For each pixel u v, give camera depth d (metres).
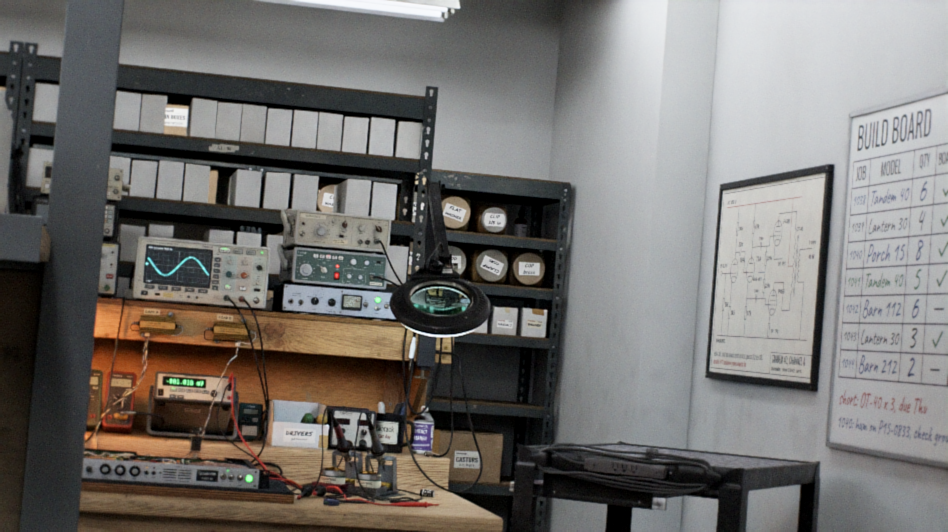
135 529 3.968
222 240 5.211
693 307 5.956
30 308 1.585
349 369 5.075
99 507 3.899
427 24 7.261
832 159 4.955
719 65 5.950
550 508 6.866
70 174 1.574
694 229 5.964
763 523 5.218
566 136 7.122
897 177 4.515
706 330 5.849
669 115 5.955
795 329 5.079
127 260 5.151
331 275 4.783
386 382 5.076
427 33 7.260
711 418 5.729
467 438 6.795
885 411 4.465
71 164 1.574
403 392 5.086
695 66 5.979
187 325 4.669
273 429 4.701
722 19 5.960
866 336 4.613
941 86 4.339
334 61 7.177
